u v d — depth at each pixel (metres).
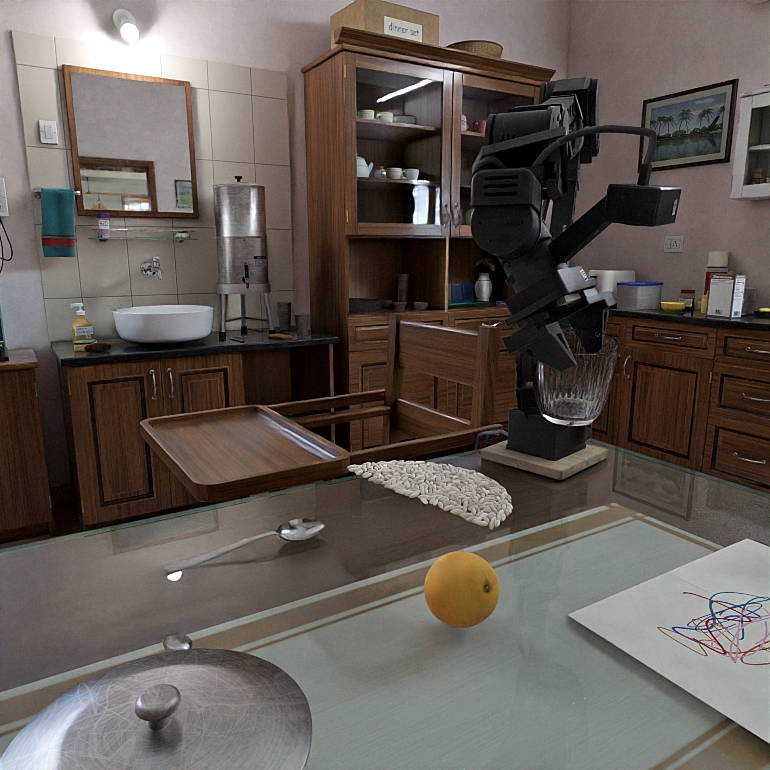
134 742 0.316
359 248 3.301
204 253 2.898
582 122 0.906
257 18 2.839
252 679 0.368
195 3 2.694
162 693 0.327
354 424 2.999
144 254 2.763
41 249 2.554
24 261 2.536
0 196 2.419
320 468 0.953
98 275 2.681
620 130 0.543
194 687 0.357
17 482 2.320
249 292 2.722
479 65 2.975
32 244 2.540
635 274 3.441
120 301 2.746
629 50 3.463
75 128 2.524
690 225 3.274
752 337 2.603
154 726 0.323
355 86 2.690
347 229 2.793
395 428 1.451
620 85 3.536
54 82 2.473
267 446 1.086
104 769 0.301
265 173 2.979
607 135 3.647
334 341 2.765
